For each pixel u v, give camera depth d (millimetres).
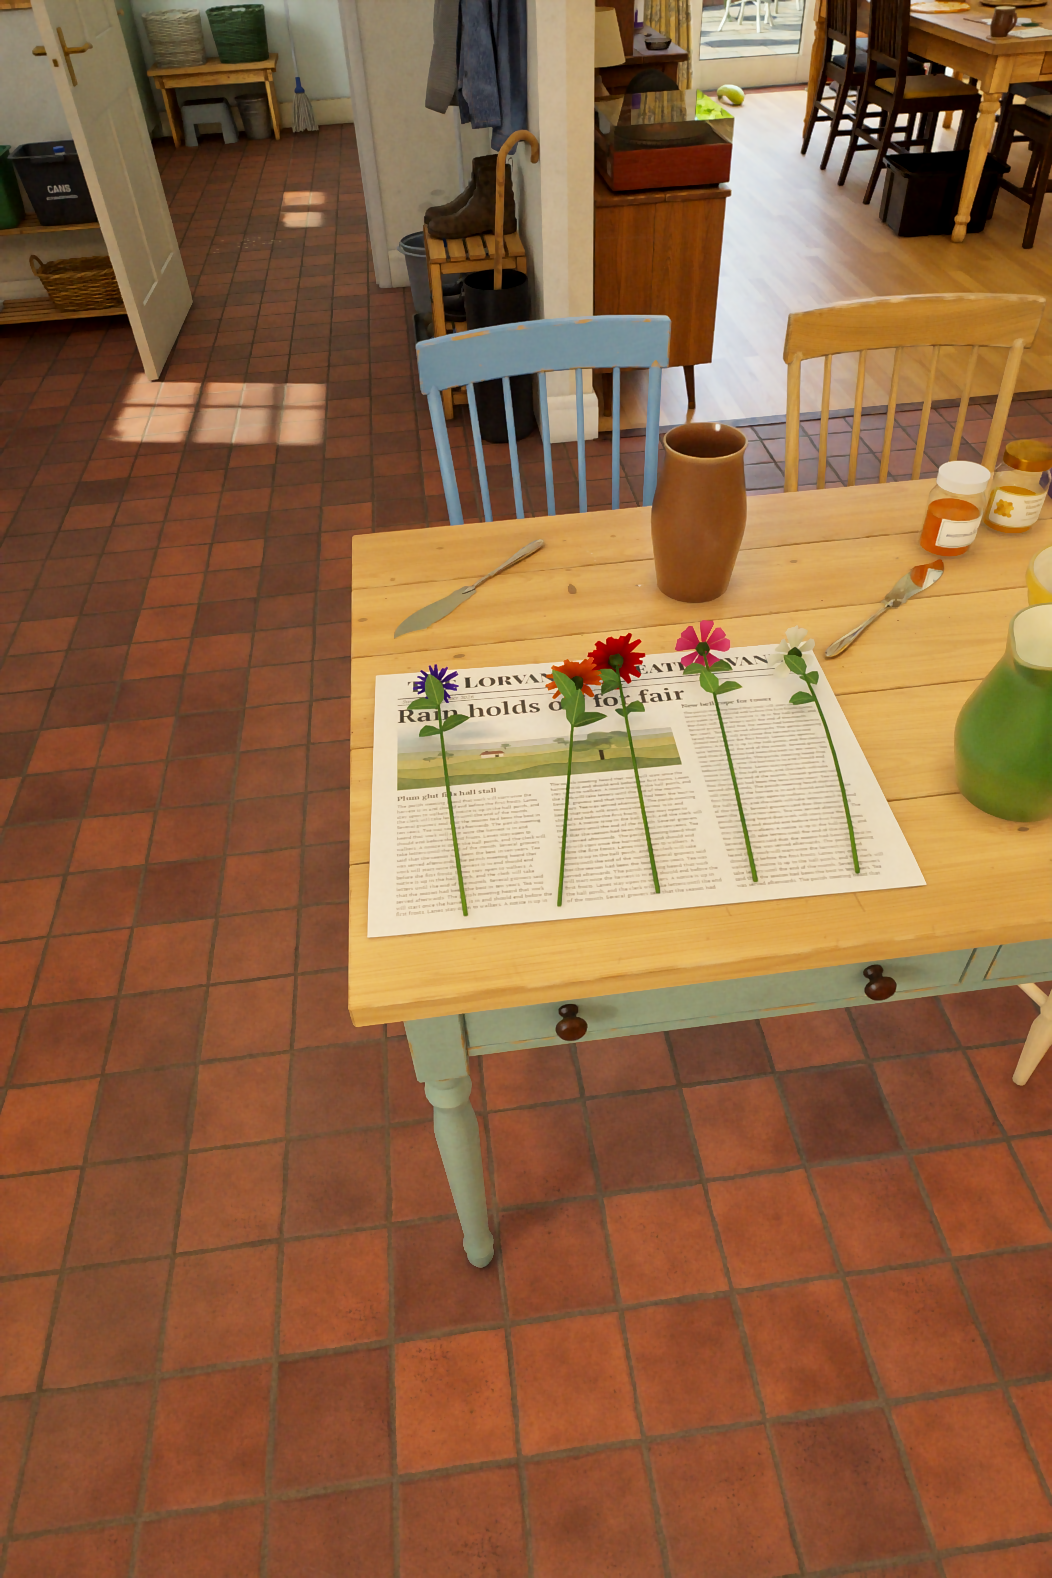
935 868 949
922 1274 1392
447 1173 1203
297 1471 1255
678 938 902
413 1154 1548
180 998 1774
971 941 908
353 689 1182
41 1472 1265
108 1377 1340
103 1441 1287
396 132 4068
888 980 958
